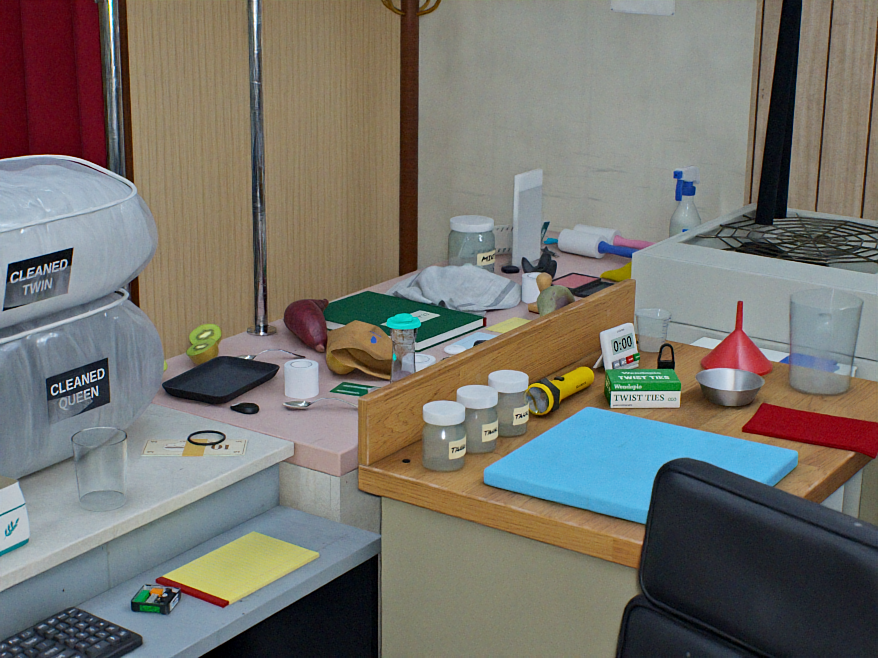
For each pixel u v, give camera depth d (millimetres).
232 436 2476
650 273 3028
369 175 3874
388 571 2320
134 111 3182
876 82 3284
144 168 3234
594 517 2095
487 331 3021
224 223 3466
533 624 2191
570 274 3375
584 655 2154
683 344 2823
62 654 1971
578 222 3770
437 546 2256
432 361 2682
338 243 3818
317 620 2466
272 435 2485
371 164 3873
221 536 2360
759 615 1628
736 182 3516
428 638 2307
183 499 2263
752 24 3407
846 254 3062
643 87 3590
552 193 3792
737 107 3472
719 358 2677
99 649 1988
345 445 2445
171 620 2104
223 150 3422
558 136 3746
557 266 3490
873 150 3322
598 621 2127
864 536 1545
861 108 3315
